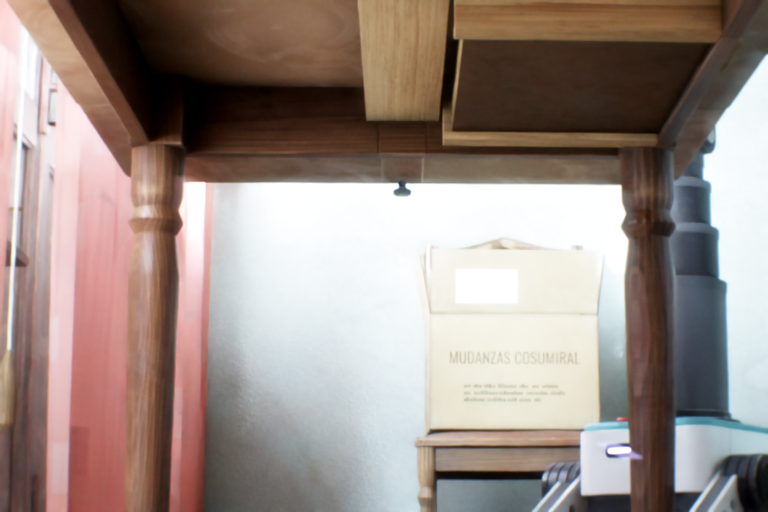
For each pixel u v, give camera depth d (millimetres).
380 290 3884
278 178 2292
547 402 3354
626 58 1517
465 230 3910
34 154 2932
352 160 2189
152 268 1773
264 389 3840
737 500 2336
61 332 2272
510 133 1773
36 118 2946
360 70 1795
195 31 1664
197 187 3484
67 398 2231
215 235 3914
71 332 2245
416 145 1842
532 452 3309
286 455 3810
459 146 1841
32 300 2906
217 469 3805
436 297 3390
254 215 3923
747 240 3897
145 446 1738
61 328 2273
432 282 3392
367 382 3841
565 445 3297
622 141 1773
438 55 1607
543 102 1667
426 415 3482
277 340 3863
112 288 2450
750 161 3936
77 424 2381
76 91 1878
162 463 1742
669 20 1406
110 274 2451
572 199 3922
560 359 3371
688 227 2544
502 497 3785
